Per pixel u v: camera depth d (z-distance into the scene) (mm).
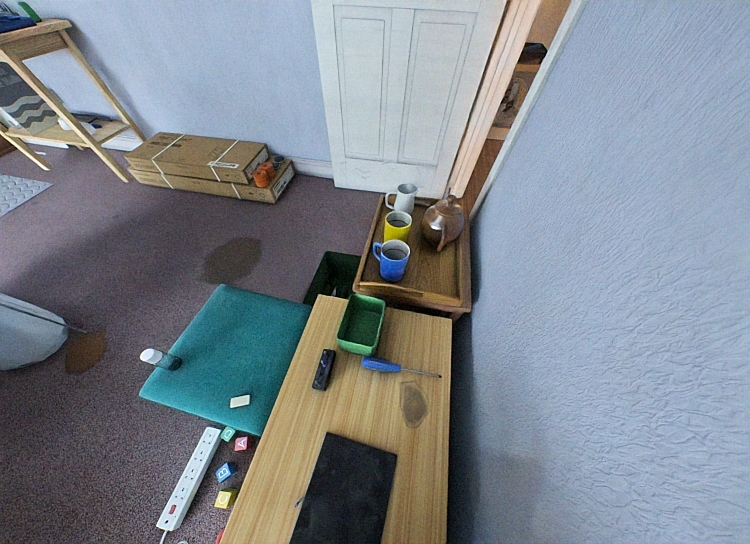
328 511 412
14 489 790
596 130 331
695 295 188
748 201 169
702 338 179
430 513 419
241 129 1642
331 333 604
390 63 1106
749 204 168
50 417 907
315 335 600
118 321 1130
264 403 572
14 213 1538
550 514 285
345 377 545
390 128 1341
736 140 181
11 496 781
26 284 1238
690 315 189
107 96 1542
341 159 1548
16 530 737
